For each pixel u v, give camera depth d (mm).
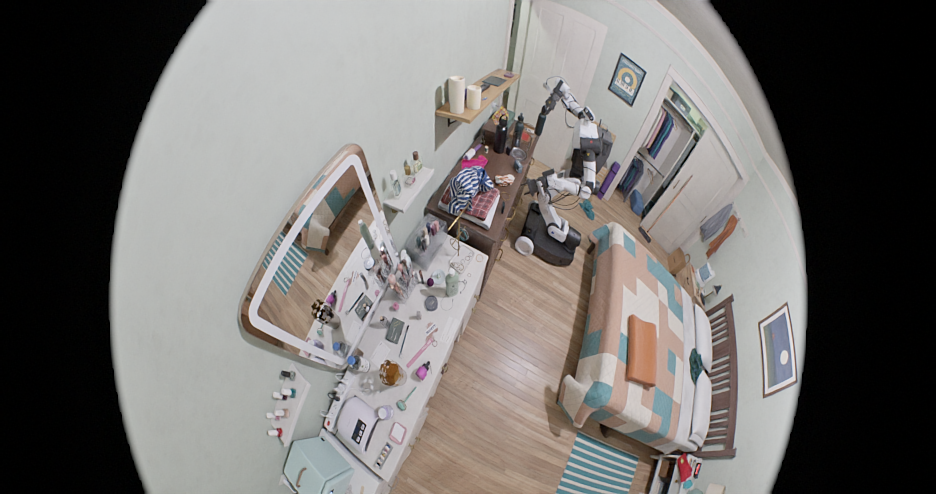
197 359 186
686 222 1642
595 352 1304
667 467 997
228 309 286
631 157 1765
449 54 673
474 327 1829
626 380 1092
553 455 1451
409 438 903
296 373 568
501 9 724
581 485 1322
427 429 1539
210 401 225
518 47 1529
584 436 1484
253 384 407
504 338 1799
